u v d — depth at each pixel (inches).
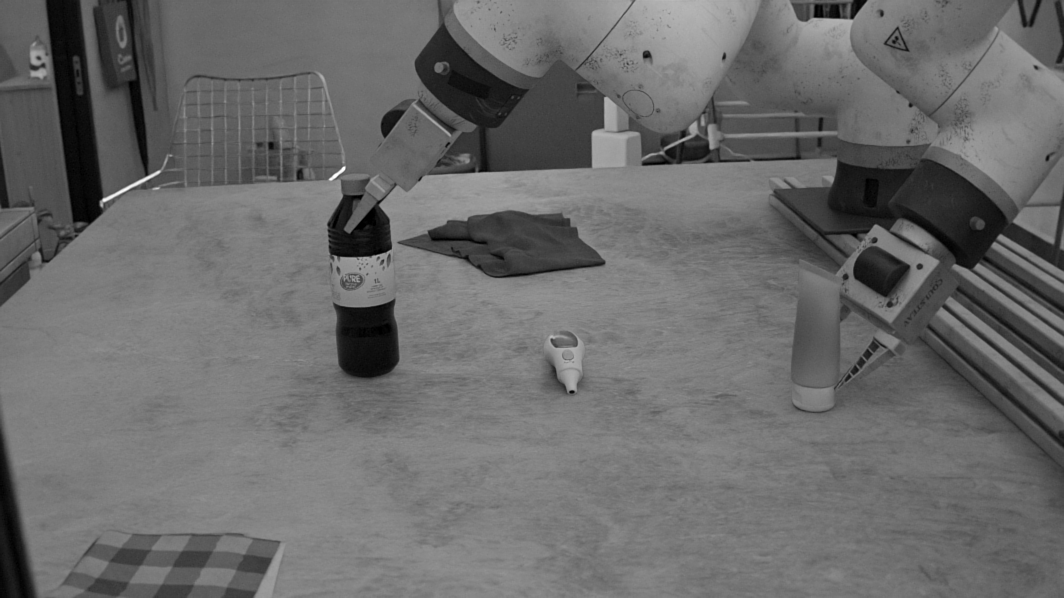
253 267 64.25
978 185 41.60
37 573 33.88
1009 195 41.79
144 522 36.88
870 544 34.32
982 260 59.26
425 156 43.84
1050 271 53.95
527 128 192.90
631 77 41.22
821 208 65.38
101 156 152.40
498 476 39.50
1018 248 57.65
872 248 43.45
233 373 49.17
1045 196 169.36
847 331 51.79
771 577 32.86
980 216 41.78
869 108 62.11
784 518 36.06
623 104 42.40
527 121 192.56
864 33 43.20
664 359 49.30
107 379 48.84
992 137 41.66
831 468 39.17
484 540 35.43
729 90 226.03
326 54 193.10
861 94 62.20
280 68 193.13
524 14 40.82
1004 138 41.53
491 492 38.41
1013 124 41.51
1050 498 36.38
